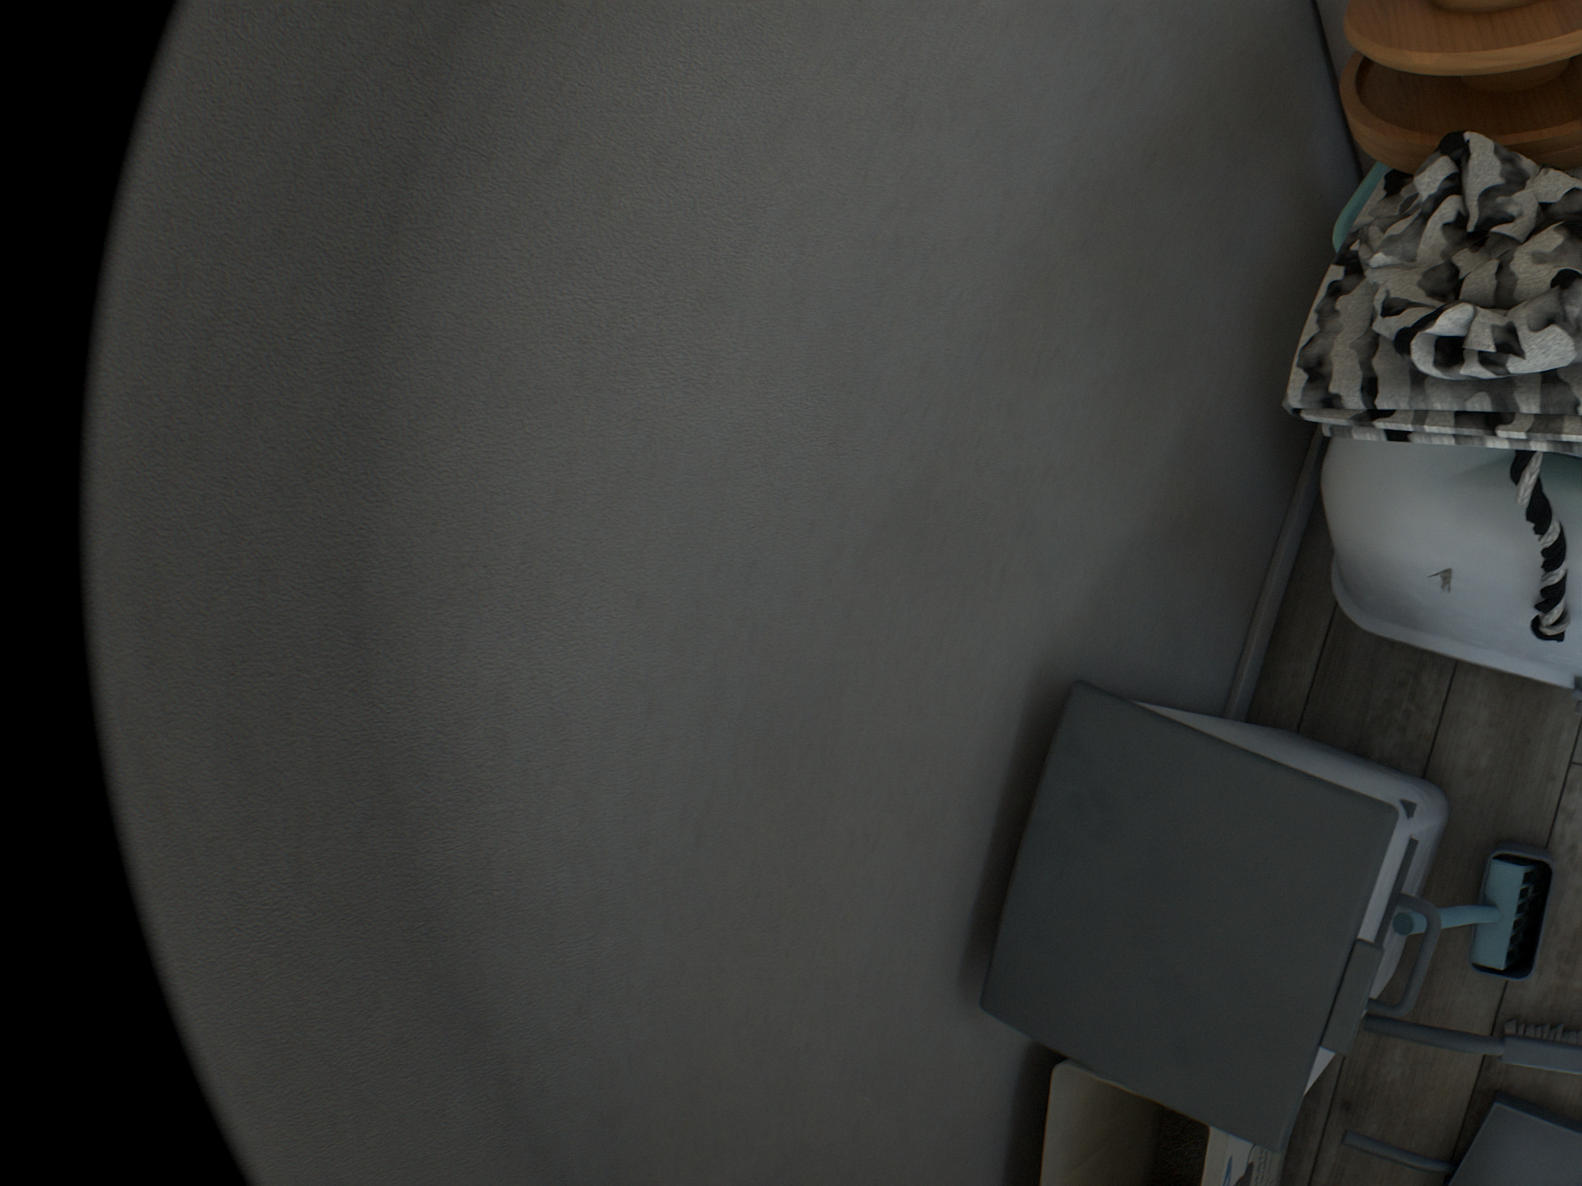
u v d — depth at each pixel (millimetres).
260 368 58
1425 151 429
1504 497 598
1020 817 547
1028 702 537
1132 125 485
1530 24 400
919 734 425
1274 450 879
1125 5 432
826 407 316
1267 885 498
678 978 246
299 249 65
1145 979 482
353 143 75
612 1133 186
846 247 302
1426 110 458
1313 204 796
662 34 177
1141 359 584
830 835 356
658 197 201
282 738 67
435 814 131
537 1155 139
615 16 155
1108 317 528
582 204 170
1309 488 982
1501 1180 833
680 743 255
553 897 182
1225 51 556
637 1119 203
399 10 73
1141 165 509
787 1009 319
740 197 239
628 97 174
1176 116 528
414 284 112
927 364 377
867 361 335
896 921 415
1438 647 812
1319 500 1012
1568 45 392
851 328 319
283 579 72
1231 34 555
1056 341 481
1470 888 916
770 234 259
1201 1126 803
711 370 248
